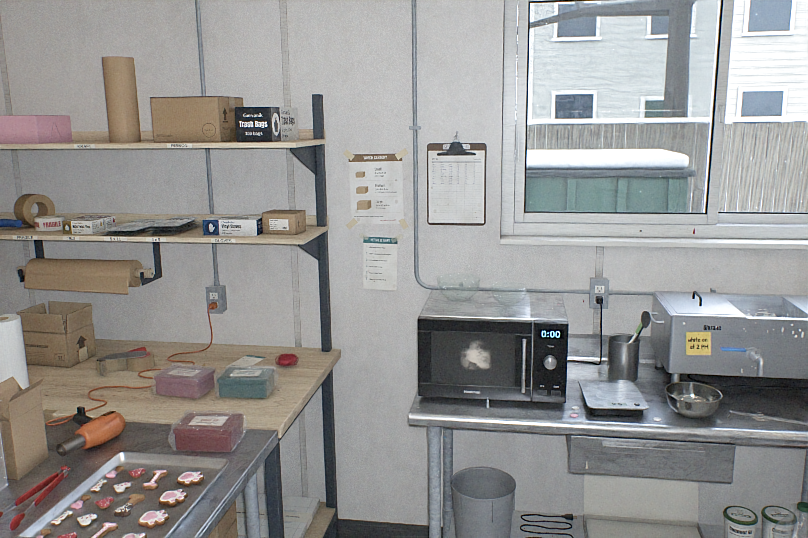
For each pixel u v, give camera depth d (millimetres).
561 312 2323
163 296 2980
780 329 2223
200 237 2511
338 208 2783
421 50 2610
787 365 2242
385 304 2833
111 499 1720
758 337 2238
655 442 2138
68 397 2398
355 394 2934
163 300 2984
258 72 2722
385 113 2678
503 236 2742
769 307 2510
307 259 2846
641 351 2668
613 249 2649
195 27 2725
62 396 2407
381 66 2645
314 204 2795
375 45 2632
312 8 2641
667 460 2144
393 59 2633
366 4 2607
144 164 2872
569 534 2668
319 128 2658
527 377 2266
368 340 2876
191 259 2926
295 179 2786
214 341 2986
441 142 2667
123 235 2576
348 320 2872
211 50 2733
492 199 2681
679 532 2621
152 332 3023
